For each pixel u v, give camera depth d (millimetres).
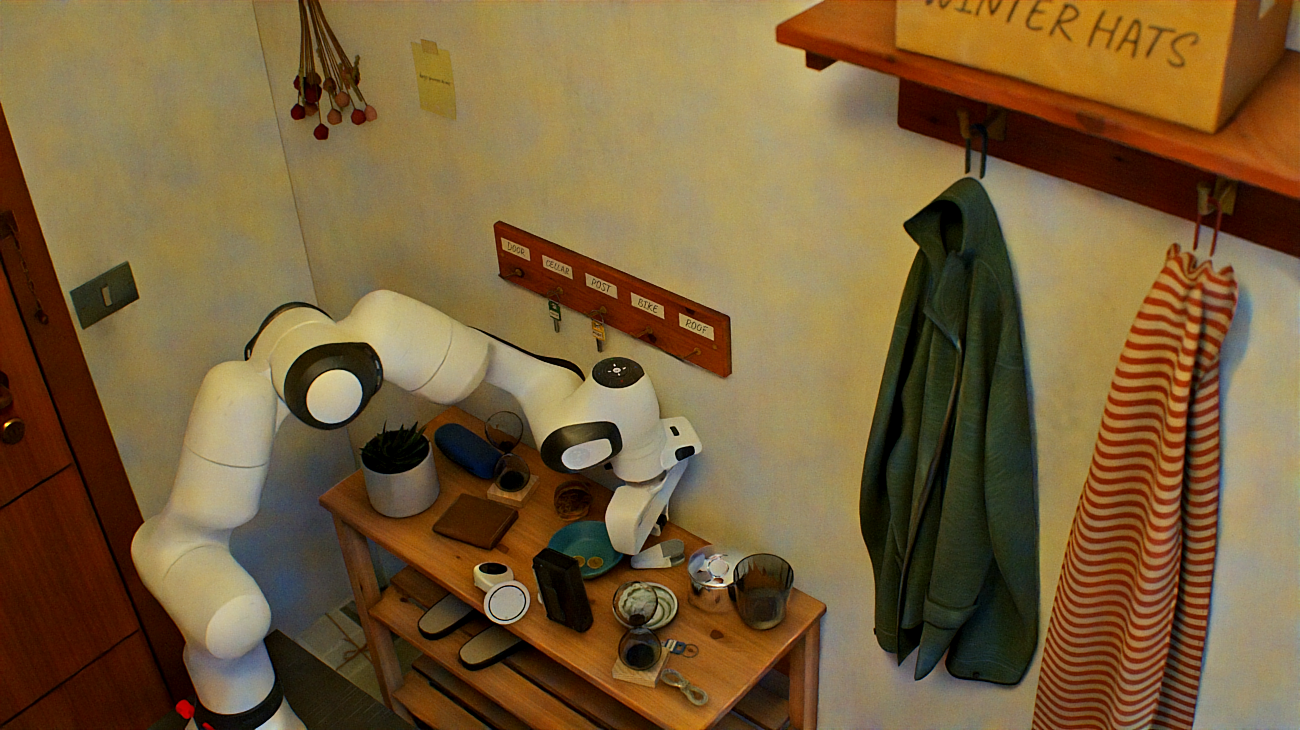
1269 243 1278
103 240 2248
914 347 1625
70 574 2407
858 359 1768
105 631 2516
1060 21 1087
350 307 2601
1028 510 1618
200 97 2300
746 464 2030
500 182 2090
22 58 2011
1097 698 1686
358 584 2392
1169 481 1383
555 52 1862
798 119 1635
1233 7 987
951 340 1506
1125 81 1077
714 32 1654
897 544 1749
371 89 2198
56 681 2459
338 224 2479
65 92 2093
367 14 2105
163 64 2218
